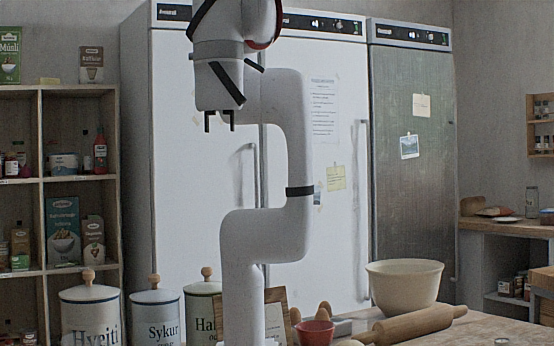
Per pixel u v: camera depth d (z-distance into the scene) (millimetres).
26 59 3304
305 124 1106
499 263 4037
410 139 3757
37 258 3177
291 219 1106
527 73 4207
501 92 4447
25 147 3289
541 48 4076
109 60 3544
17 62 2993
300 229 1105
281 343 1398
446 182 3909
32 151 3249
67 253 3214
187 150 3063
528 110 4124
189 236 3070
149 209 3046
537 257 4143
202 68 900
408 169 3751
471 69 4724
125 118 3432
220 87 896
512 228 3671
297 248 1111
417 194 3787
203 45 887
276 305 1418
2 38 2959
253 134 3239
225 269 1126
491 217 4145
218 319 1347
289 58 3341
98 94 3360
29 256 3077
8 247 3242
